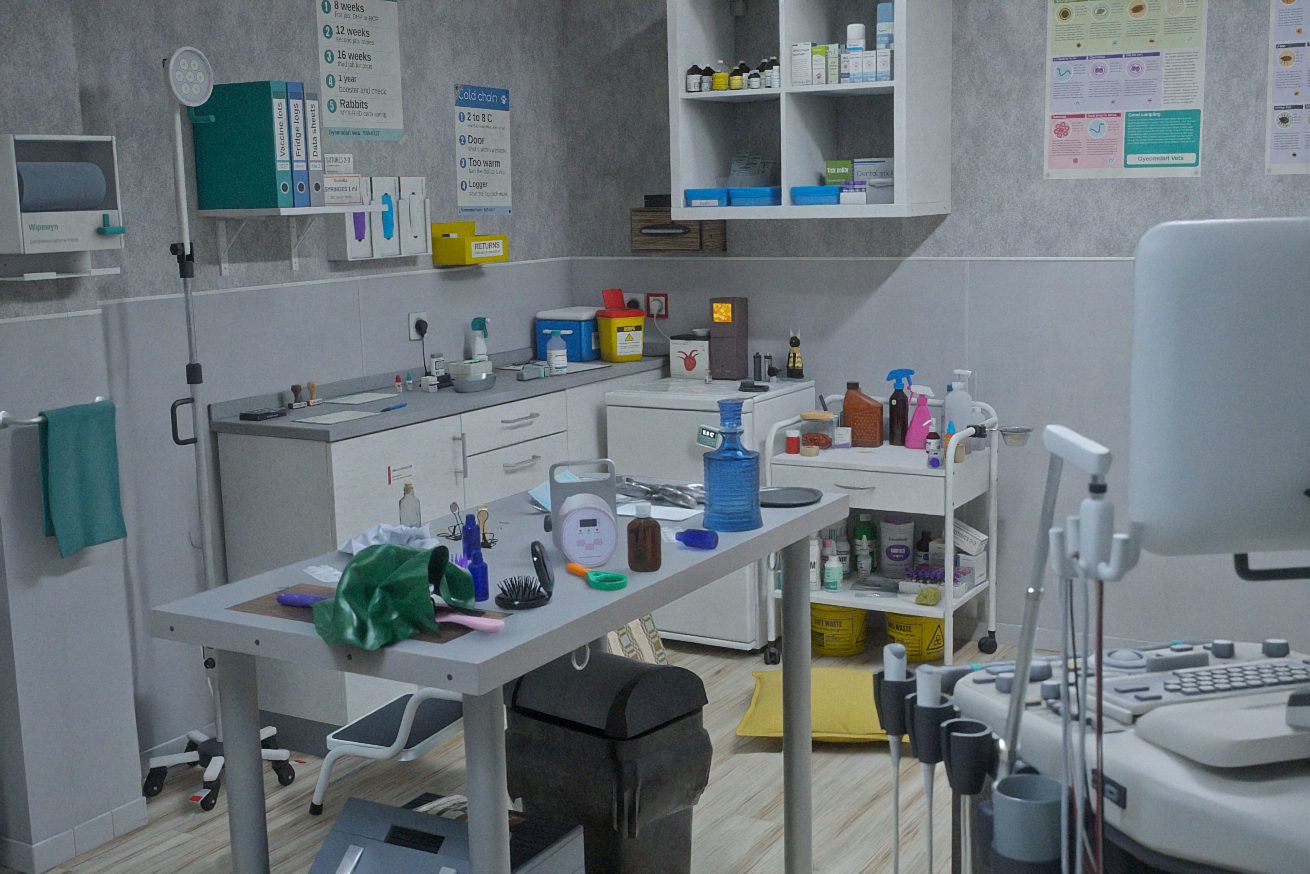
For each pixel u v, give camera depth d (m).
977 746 1.630
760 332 5.252
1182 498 1.459
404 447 4.198
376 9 4.619
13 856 3.481
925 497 4.490
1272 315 1.430
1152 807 1.426
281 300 4.346
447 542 2.852
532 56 5.322
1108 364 4.669
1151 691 1.658
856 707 4.098
